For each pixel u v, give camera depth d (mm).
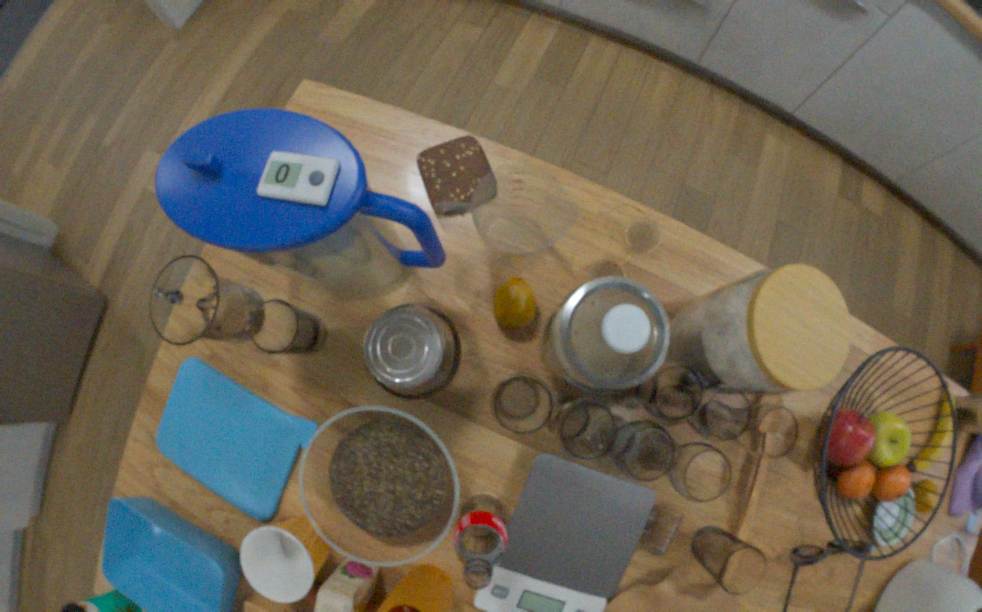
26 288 978
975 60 735
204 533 443
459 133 540
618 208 524
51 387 1181
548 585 437
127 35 1653
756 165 1509
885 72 1010
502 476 473
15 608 1136
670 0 1244
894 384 444
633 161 1502
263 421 470
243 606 425
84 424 1328
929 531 449
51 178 1514
